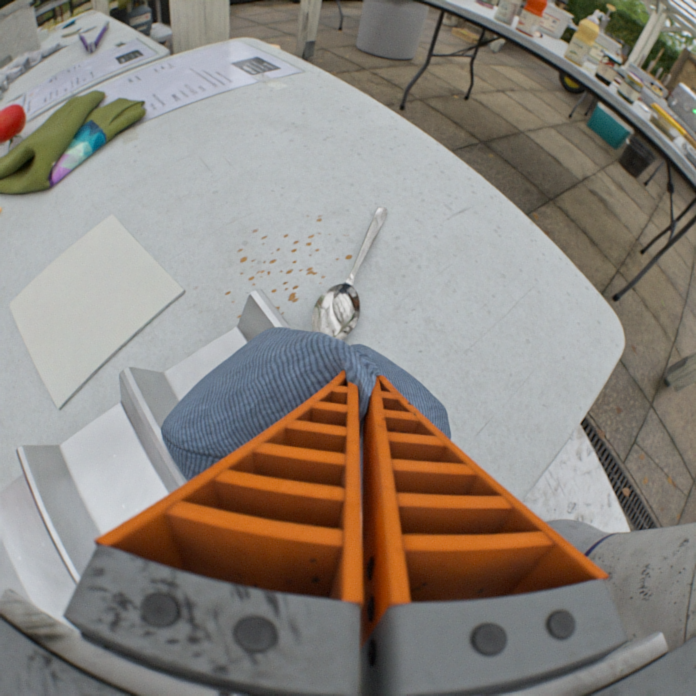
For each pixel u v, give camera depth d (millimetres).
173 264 238
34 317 200
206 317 224
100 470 166
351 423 72
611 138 2186
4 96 374
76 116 274
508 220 310
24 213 241
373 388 88
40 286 211
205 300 229
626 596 168
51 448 157
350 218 277
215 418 122
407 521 53
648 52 2750
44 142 232
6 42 379
